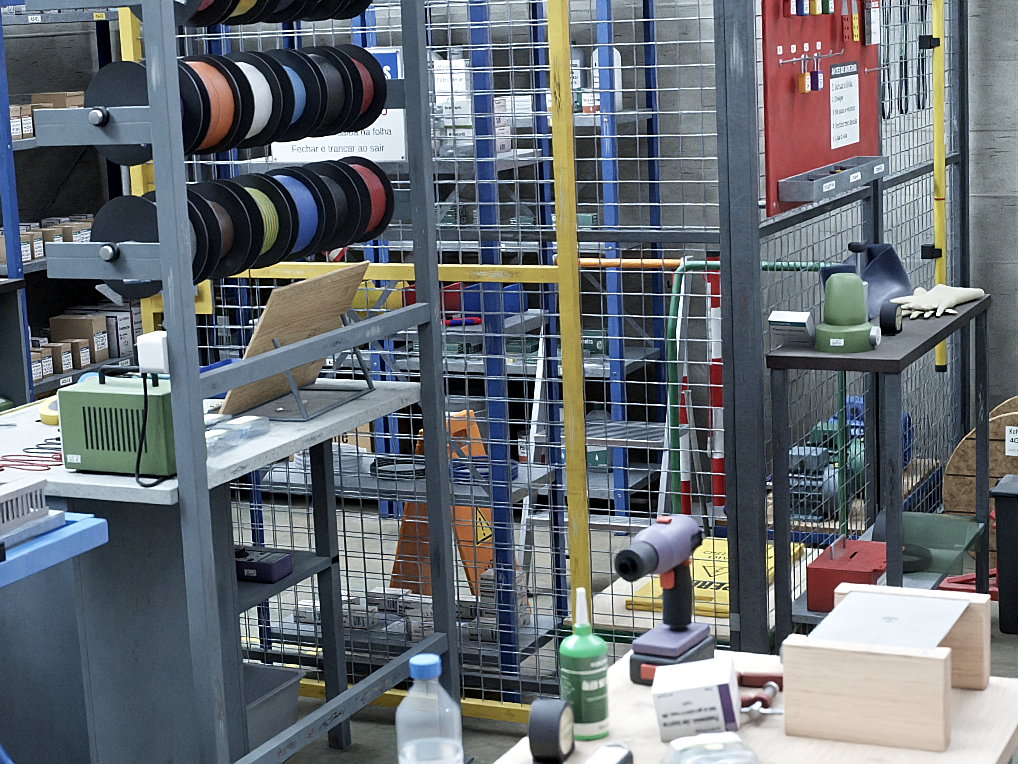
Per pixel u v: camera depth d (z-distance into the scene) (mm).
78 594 3700
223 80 3723
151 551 3909
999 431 5701
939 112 5650
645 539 2476
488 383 4706
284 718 4580
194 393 3527
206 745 3641
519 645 4913
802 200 4352
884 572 4547
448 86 6481
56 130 3547
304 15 4021
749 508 4388
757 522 4386
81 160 7436
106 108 3580
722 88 4249
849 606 2448
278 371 3789
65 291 7380
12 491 3218
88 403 3653
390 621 5154
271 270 4719
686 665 2387
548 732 2257
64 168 7346
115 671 3815
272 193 3915
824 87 4674
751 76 4226
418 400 4393
